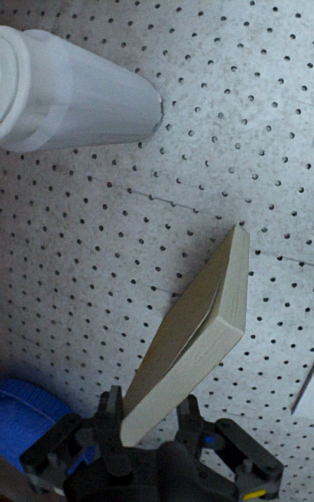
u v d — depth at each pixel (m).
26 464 0.117
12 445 0.359
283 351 0.412
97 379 0.440
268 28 0.365
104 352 0.431
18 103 0.143
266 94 0.373
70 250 0.413
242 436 0.171
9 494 0.545
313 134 0.375
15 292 0.430
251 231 0.394
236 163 0.385
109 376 0.437
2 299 0.435
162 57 0.374
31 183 0.405
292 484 0.451
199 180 0.390
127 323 0.422
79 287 0.420
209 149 0.385
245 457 0.154
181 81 0.388
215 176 0.388
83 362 0.437
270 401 0.425
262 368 0.418
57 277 0.420
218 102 0.377
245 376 0.421
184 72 0.375
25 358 0.447
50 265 0.419
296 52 0.364
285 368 0.416
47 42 0.165
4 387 0.410
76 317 0.427
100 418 0.175
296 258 0.395
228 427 0.180
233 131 0.380
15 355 0.449
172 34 0.370
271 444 0.438
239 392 0.426
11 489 0.536
